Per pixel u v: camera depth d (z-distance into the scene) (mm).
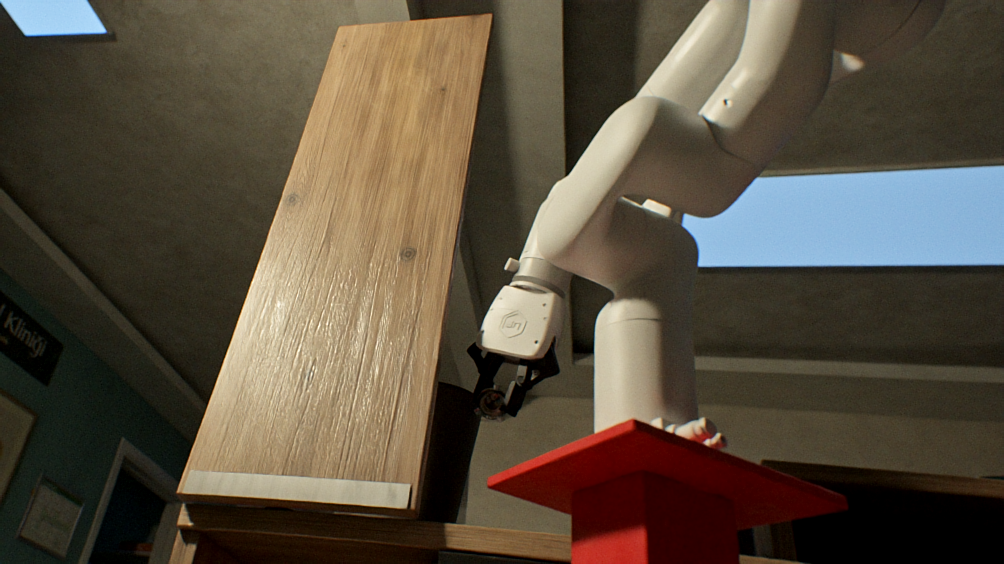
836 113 3005
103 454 5109
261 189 3575
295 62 2918
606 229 872
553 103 2910
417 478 971
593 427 4766
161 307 4657
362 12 2466
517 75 2824
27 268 4213
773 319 4154
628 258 888
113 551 6522
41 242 4015
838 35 840
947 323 3991
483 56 1481
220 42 2895
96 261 4318
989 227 3376
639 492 739
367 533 969
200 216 3822
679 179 839
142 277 4393
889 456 4395
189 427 5890
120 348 4892
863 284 3820
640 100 844
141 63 3043
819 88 807
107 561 6794
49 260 4112
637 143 823
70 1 2821
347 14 2709
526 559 922
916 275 3719
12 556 4391
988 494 1341
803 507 761
